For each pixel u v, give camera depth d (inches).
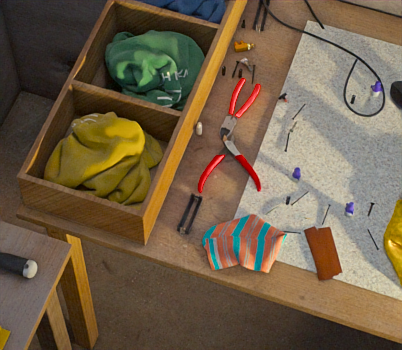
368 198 75.68
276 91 80.91
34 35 107.78
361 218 74.77
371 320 70.64
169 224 74.42
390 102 80.35
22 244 70.76
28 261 68.71
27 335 67.20
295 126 79.01
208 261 72.87
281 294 71.59
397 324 70.51
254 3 85.72
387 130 78.93
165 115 74.47
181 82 77.62
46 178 73.21
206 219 74.68
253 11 85.25
